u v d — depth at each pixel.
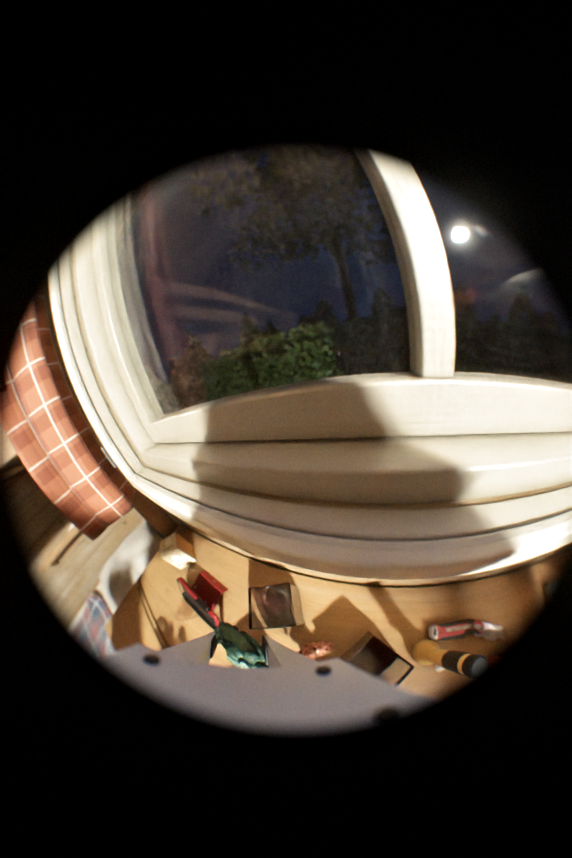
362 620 0.172
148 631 0.134
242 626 0.187
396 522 0.082
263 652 0.068
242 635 0.080
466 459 0.070
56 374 0.091
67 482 0.116
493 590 0.101
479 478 0.064
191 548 0.349
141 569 0.430
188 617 0.191
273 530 0.094
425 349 0.070
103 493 0.170
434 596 0.159
